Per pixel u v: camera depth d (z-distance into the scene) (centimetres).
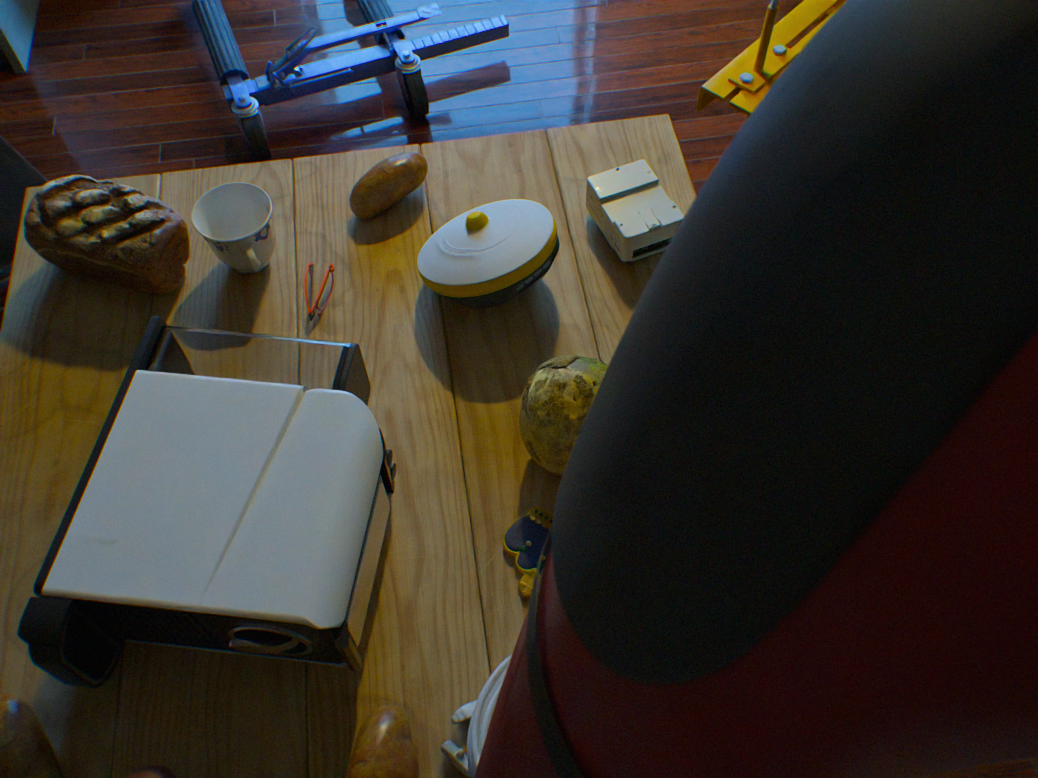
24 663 83.4
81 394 98.5
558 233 109.1
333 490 79.2
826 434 10.0
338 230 110.1
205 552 76.3
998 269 8.7
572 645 16.0
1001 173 8.7
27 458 94.5
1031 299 8.6
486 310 103.3
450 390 97.7
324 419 83.0
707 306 11.6
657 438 12.4
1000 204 8.7
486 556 87.6
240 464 80.6
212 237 104.7
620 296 103.9
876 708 11.3
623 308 103.0
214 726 80.0
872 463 9.7
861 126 9.8
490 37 236.6
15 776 73.8
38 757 75.0
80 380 99.4
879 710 11.3
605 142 117.0
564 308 103.2
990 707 10.6
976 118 8.9
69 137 228.9
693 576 11.9
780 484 10.6
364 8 236.5
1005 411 9.1
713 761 13.5
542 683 17.4
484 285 95.1
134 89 237.9
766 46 159.2
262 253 103.6
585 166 114.9
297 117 231.4
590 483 14.6
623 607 13.4
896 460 9.6
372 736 74.5
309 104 233.8
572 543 15.2
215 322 103.2
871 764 12.2
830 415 9.9
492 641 83.3
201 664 82.9
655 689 13.7
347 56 228.9
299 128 229.2
